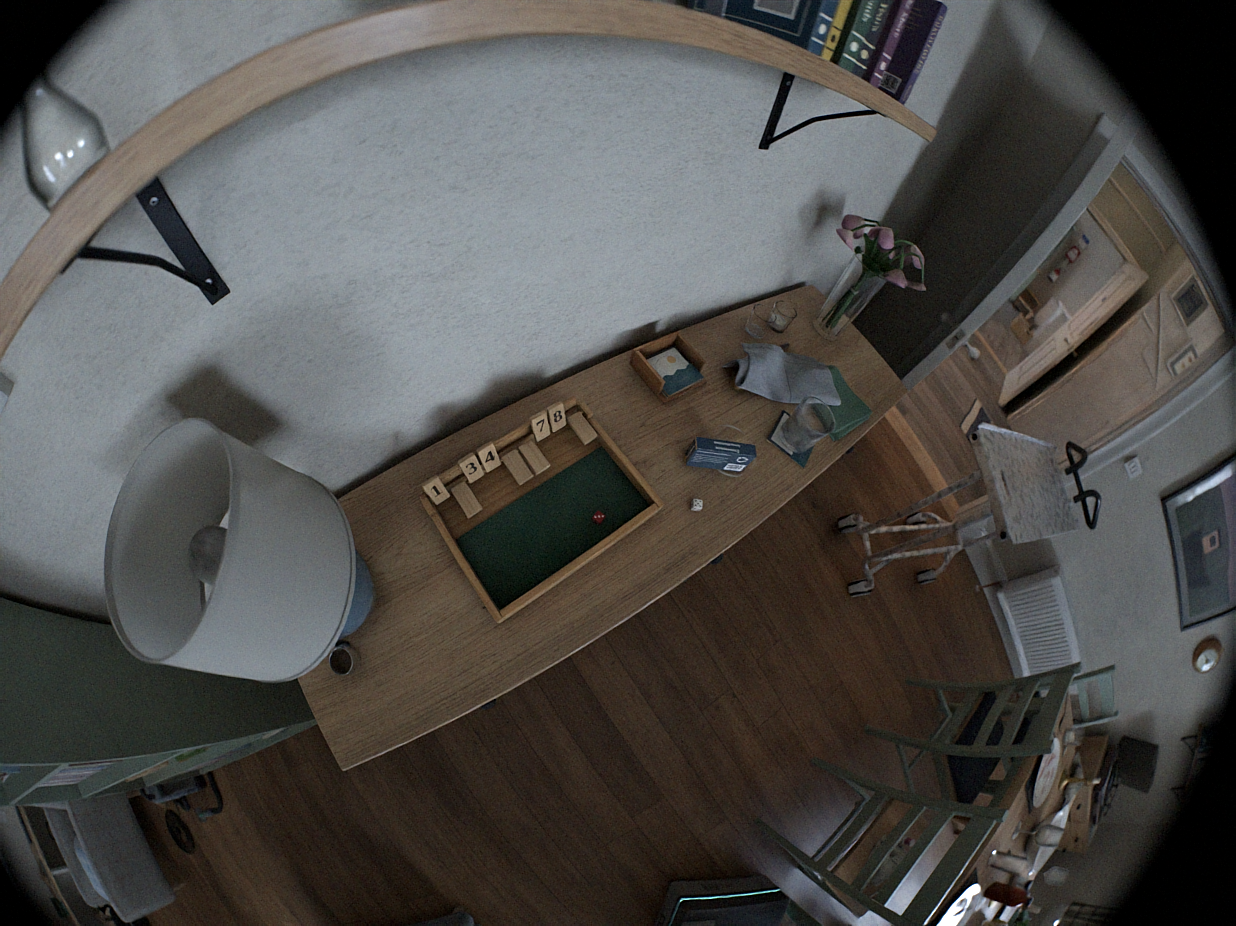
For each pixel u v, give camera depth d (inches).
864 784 33.29
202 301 8.82
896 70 6.30
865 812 29.17
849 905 22.05
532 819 41.99
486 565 22.46
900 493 63.14
